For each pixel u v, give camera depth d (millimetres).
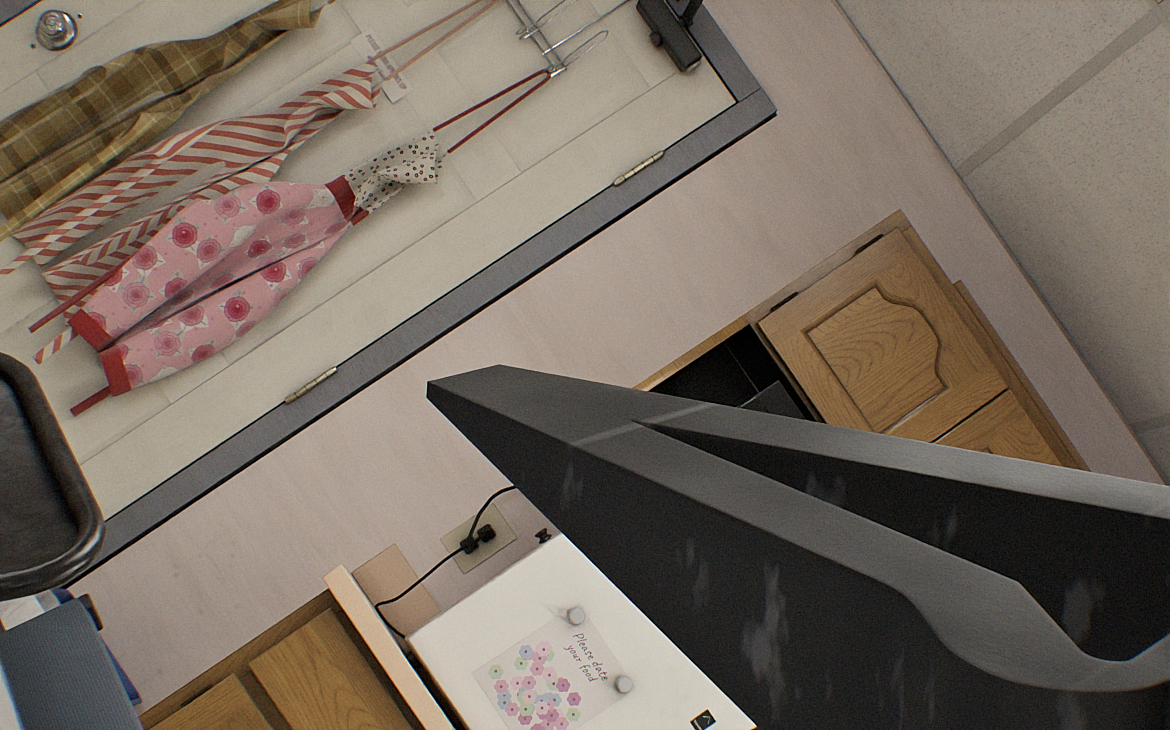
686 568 168
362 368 4041
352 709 3378
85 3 4078
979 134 3963
